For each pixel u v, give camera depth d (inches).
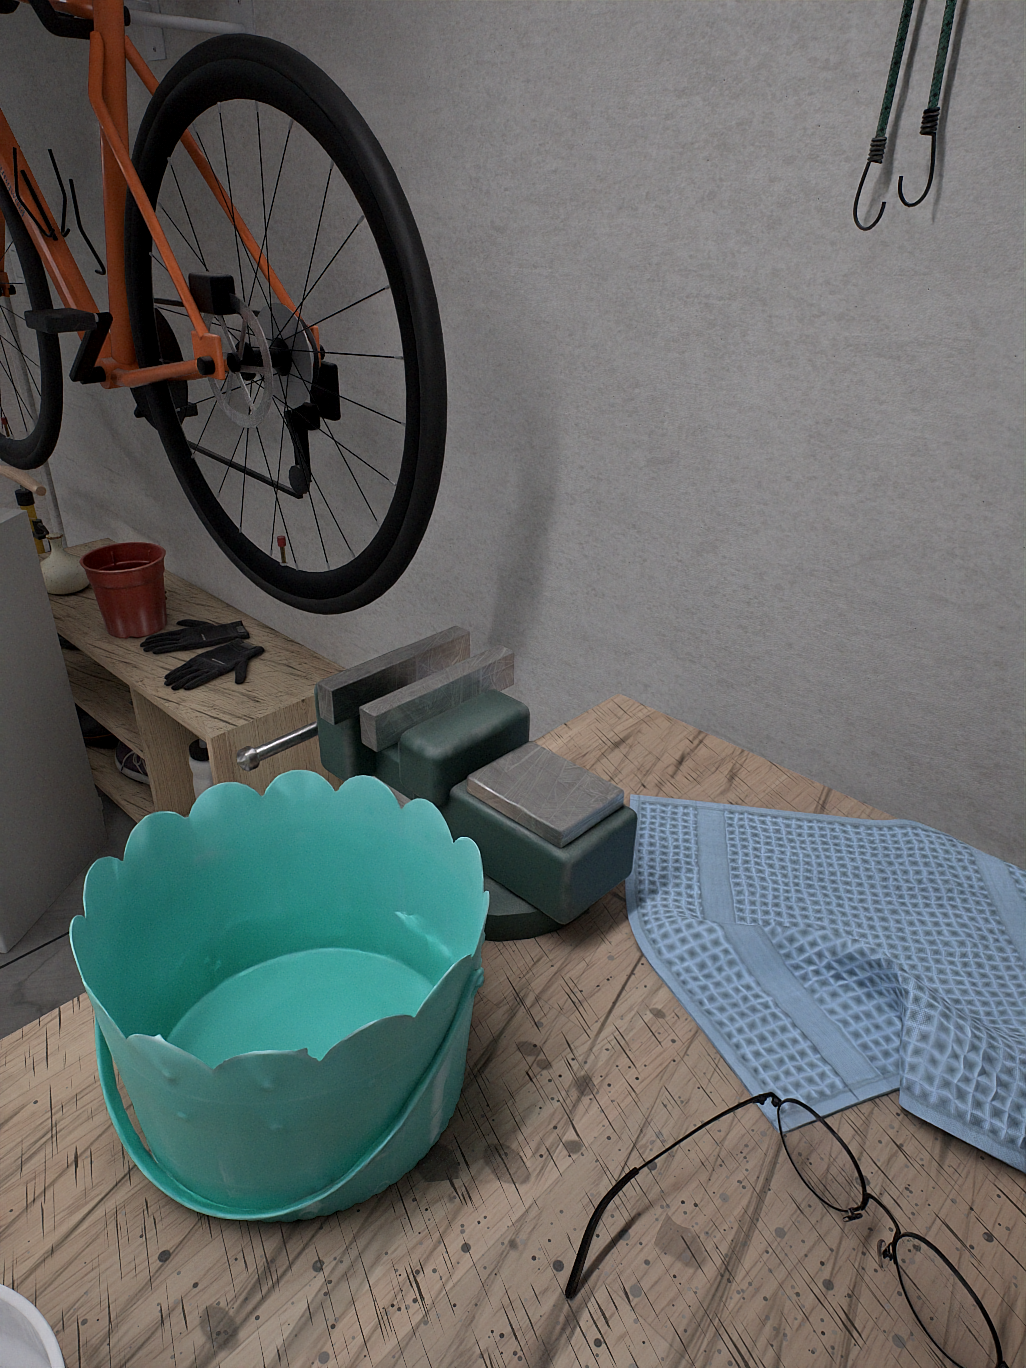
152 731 74.57
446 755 22.57
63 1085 18.92
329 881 21.30
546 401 48.12
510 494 52.31
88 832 78.04
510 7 41.81
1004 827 38.61
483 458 52.85
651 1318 15.23
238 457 71.93
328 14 49.65
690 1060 19.62
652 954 22.06
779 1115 17.45
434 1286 15.62
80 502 97.79
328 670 70.95
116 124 48.50
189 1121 15.01
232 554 54.55
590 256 43.26
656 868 24.83
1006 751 37.45
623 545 47.78
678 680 48.28
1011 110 30.24
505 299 47.73
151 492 84.94
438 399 38.23
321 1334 14.97
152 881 19.05
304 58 37.42
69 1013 20.51
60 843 74.37
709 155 37.69
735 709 46.31
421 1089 15.86
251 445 69.98
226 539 54.58
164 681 69.10
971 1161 17.73
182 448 55.07
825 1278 15.83
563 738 30.65
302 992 20.88
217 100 42.18
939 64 30.20
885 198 33.68
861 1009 20.59
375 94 49.23
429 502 40.90
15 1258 15.96
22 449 73.18
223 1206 16.42
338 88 36.80
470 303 49.52
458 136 46.30
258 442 69.15
